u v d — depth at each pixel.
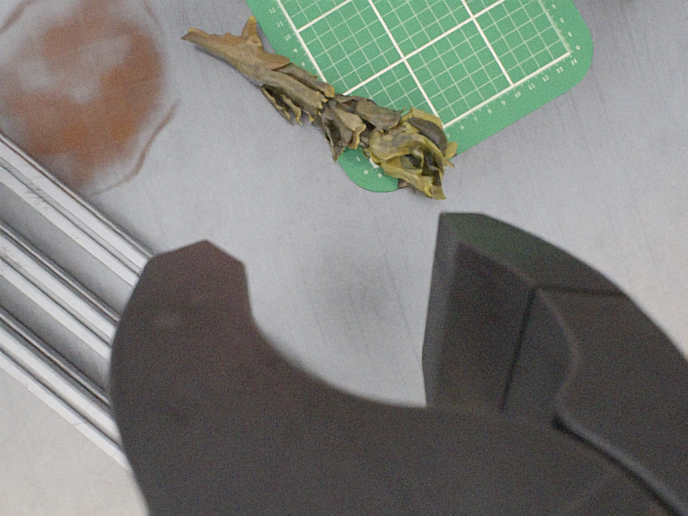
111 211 0.315
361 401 0.065
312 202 0.310
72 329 0.297
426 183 0.284
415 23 0.302
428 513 0.053
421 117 0.285
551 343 0.082
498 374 0.106
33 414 0.320
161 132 0.313
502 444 0.060
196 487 0.055
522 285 0.092
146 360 0.074
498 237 0.112
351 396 0.066
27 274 0.301
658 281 0.302
